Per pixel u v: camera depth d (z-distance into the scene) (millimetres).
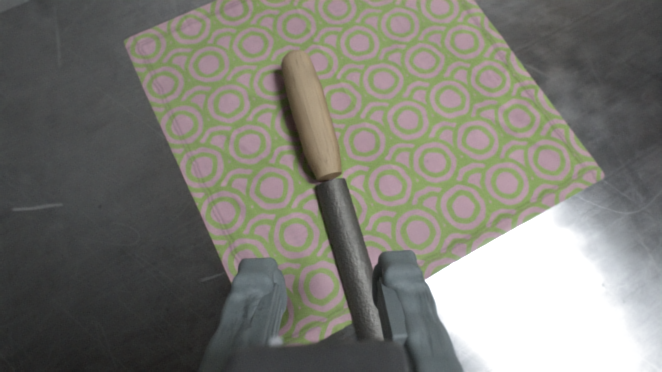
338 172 250
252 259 142
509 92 288
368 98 284
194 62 292
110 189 264
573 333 242
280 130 276
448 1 311
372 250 254
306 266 250
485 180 268
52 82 287
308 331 239
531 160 273
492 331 242
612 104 288
